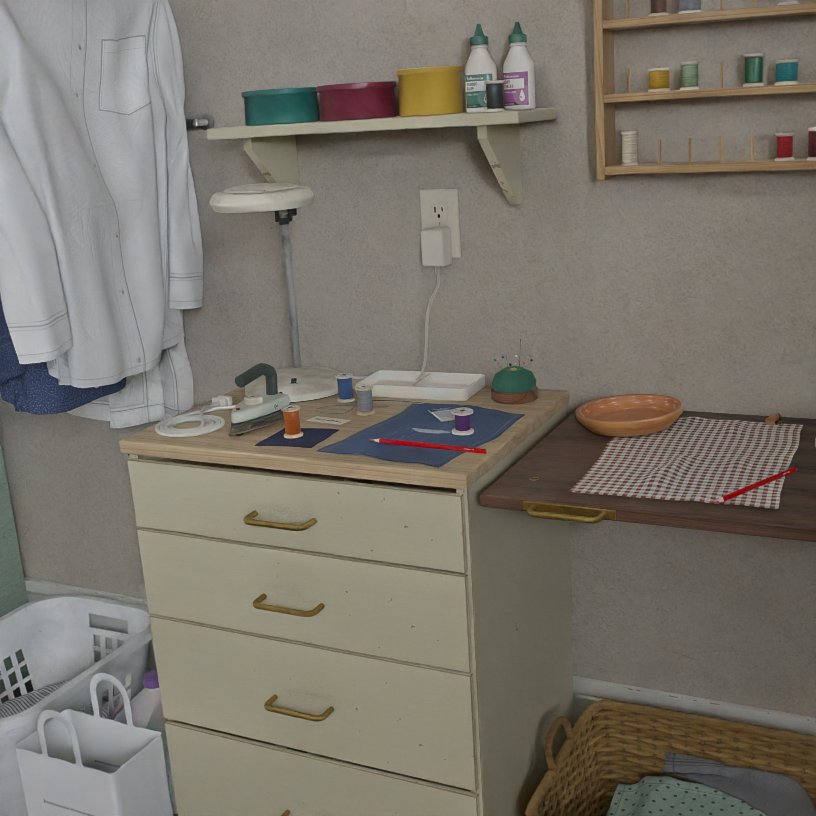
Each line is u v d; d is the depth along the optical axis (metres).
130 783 1.832
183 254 1.913
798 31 1.520
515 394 1.716
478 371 1.883
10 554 2.470
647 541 1.830
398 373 1.893
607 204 1.706
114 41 1.742
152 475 1.656
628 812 1.738
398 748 1.589
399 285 1.905
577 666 1.955
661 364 1.737
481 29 1.615
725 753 1.780
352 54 1.826
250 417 1.648
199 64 1.962
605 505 1.337
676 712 1.803
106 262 1.768
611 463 1.483
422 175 1.830
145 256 1.836
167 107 1.872
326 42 1.841
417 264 1.879
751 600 1.777
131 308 1.822
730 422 1.620
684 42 1.591
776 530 1.246
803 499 1.313
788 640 1.768
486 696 1.546
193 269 1.949
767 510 1.286
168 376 2.150
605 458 1.506
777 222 1.602
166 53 1.841
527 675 1.703
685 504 1.323
